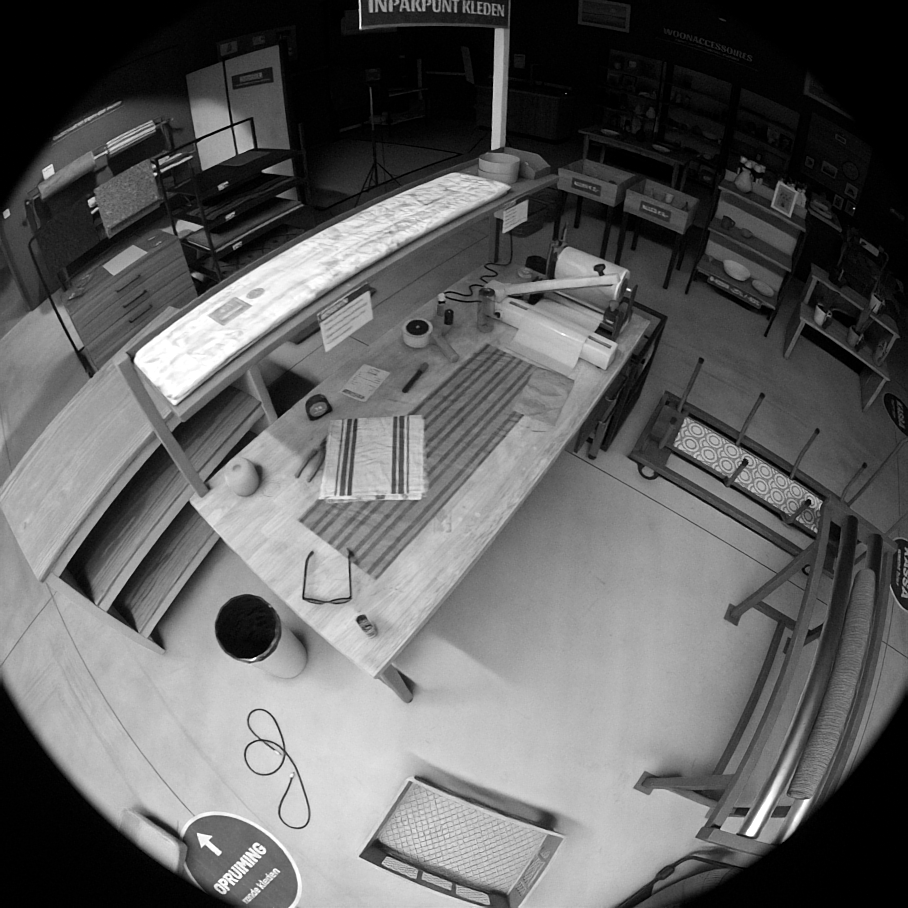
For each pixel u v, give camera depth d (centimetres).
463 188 128.3
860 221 405.0
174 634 176.2
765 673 145.9
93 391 148.8
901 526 202.5
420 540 116.2
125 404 143.5
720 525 214.5
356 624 102.1
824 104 321.5
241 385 188.3
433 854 122.8
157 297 254.9
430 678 173.0
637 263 373.9
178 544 178.9
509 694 168.5
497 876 115.6
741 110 406.9
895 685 136.5
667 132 535.2
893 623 161.9
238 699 161.0
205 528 184.7
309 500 122.9
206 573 197.5
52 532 108.1
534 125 610.0
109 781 119.4
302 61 505.6
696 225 448.9
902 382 299.7
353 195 465.9
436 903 106.8
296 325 90.3
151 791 123.2
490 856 122.5
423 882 102.0
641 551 207.7
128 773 125.8
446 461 131.0
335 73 338.3
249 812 127.7
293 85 527.8
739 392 275.7
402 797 139.1
